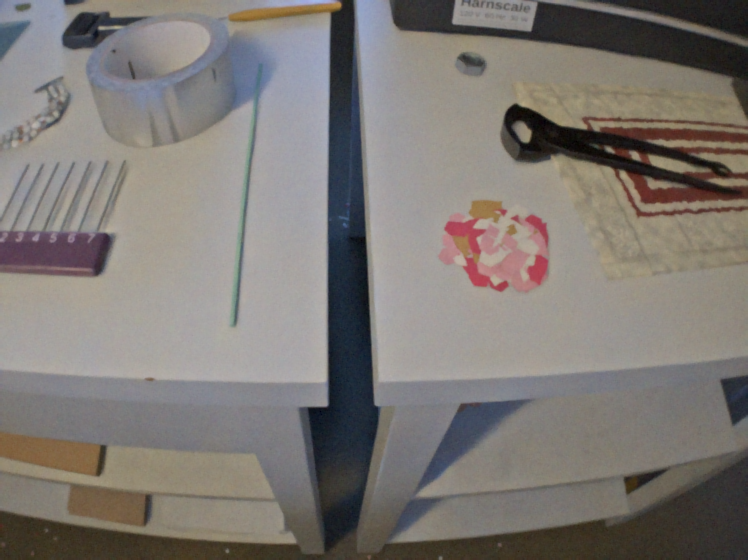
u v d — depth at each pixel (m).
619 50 0.453
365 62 0.421
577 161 0.359
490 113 0.390
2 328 0.275
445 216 0.330
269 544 1.032
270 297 0.294
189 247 0.312
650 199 0.343
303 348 0.278
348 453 1.154
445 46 0.441
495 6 0.422
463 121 0.383
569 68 0.435
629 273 0.306
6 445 0.611
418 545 1.040
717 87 0.449
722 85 0.454
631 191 0.346
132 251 0.309
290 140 0.365
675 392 0.704
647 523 1.049
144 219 0.323
